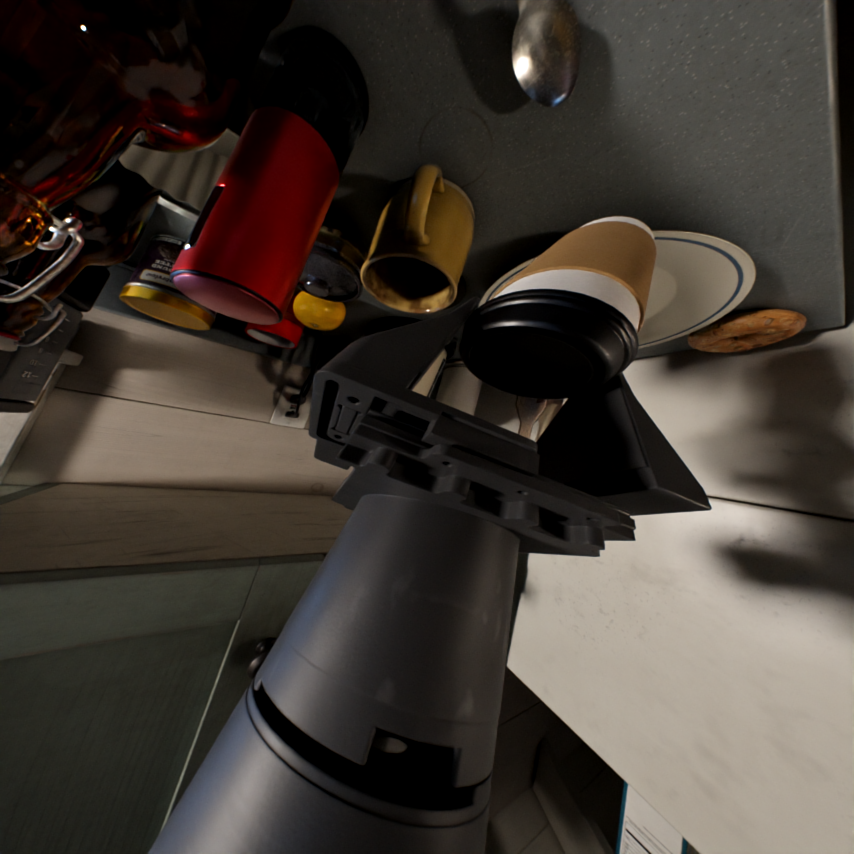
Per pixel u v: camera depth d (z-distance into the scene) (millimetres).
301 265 151
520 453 65
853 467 274
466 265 300
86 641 214
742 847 256
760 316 287
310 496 590
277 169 130
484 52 140
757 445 329
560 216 224
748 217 200
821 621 261
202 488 507
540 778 1022
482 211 231
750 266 220
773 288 261
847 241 325
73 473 423
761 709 271
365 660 50
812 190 176
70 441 421
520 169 193
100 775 224
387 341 72
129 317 447
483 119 168
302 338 579
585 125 163
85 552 247
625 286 90
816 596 267
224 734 52
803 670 260
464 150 187
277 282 136
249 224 124
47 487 388
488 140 179
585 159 180
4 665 198
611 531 67
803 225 199
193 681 255
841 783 230
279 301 140
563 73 141
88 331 432
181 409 491
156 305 338
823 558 271
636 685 345
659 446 86
